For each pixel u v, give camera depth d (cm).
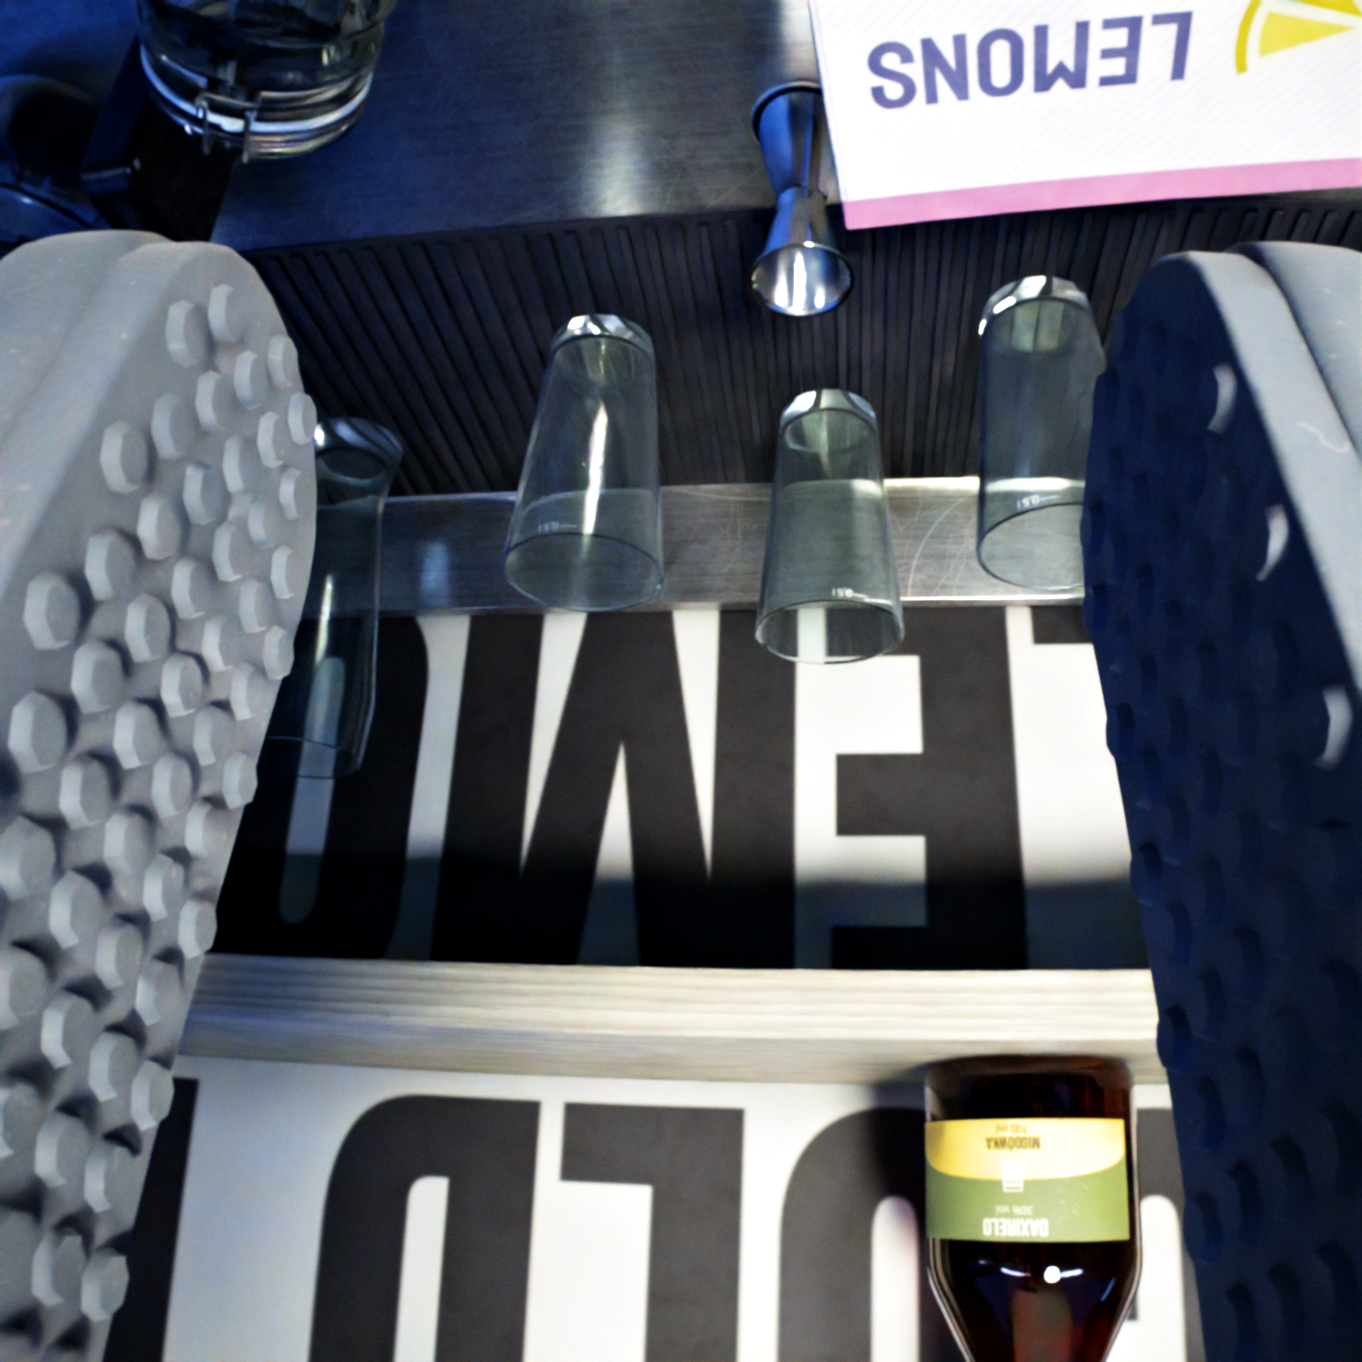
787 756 76.5
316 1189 69.2
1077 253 59.5
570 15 48.1
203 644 5.6
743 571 80.4
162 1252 68.6
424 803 78.1
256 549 6.3
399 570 83.6
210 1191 69.8
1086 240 58.6
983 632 78.2
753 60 50.1
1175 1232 63.0
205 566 5.5
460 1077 70.9
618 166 56.2
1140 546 5.9
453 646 82.3
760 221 58.7
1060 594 77.1
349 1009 48.9
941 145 41.0
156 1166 70.7
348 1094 71.2
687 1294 64.8
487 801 77.6
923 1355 62.1
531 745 78.8
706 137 54.3
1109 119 39.3
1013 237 59.1
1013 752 74.8
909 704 76.9
